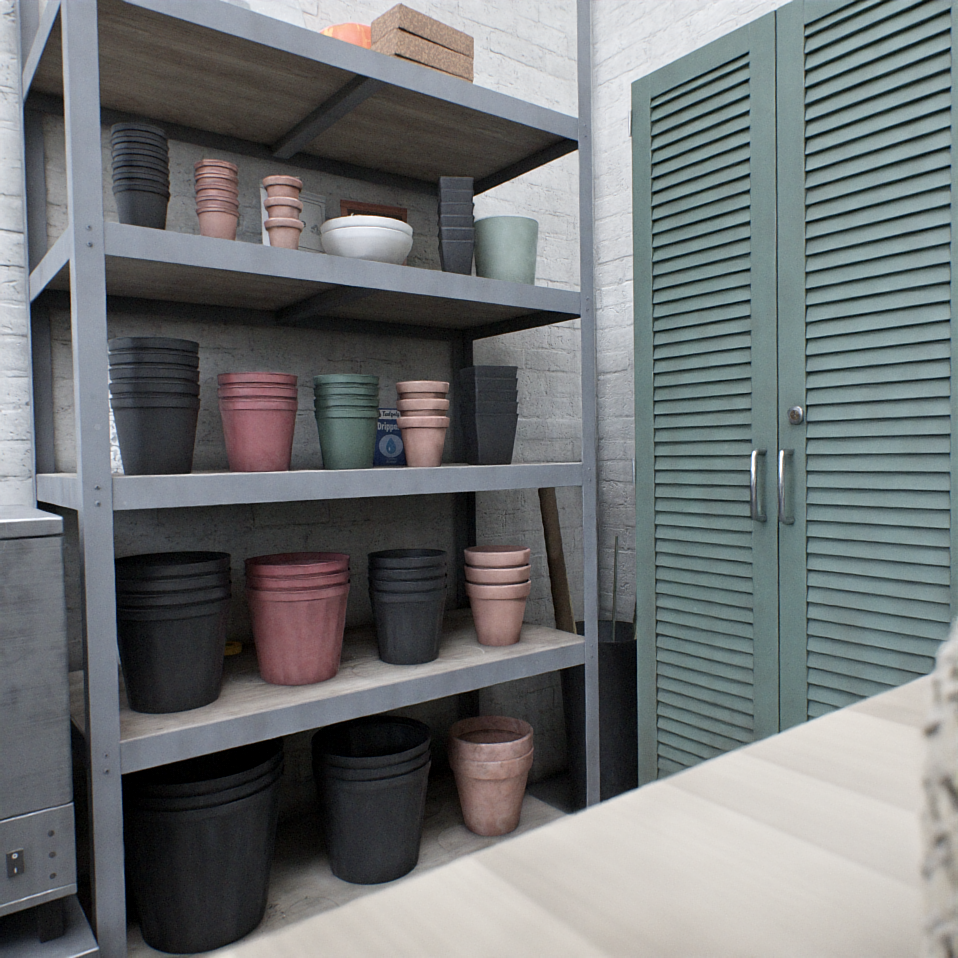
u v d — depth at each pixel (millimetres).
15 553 1079
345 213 1874
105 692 1182
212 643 1359
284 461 1422
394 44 1553
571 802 2231
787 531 1481
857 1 1349
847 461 1391
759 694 1541
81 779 1628
